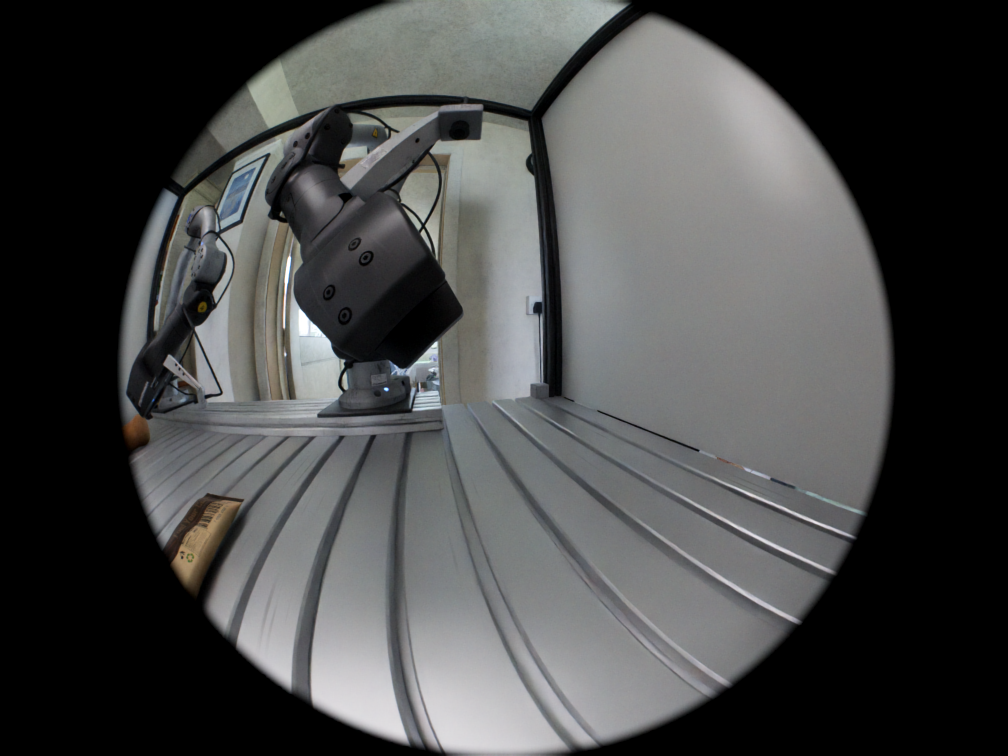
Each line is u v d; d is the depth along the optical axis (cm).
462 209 86.2
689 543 7.7
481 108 9.3
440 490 16.0
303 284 8.5
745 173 6.7
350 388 27.3
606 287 31.1
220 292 35.5
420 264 8.6
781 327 8.9
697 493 11.8
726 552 5.6
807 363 6.5
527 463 20.4
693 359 19.0
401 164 11.4
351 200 9.9
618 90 13.3
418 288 9.4
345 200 11.1
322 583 5.8
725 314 14.7
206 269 10.2
